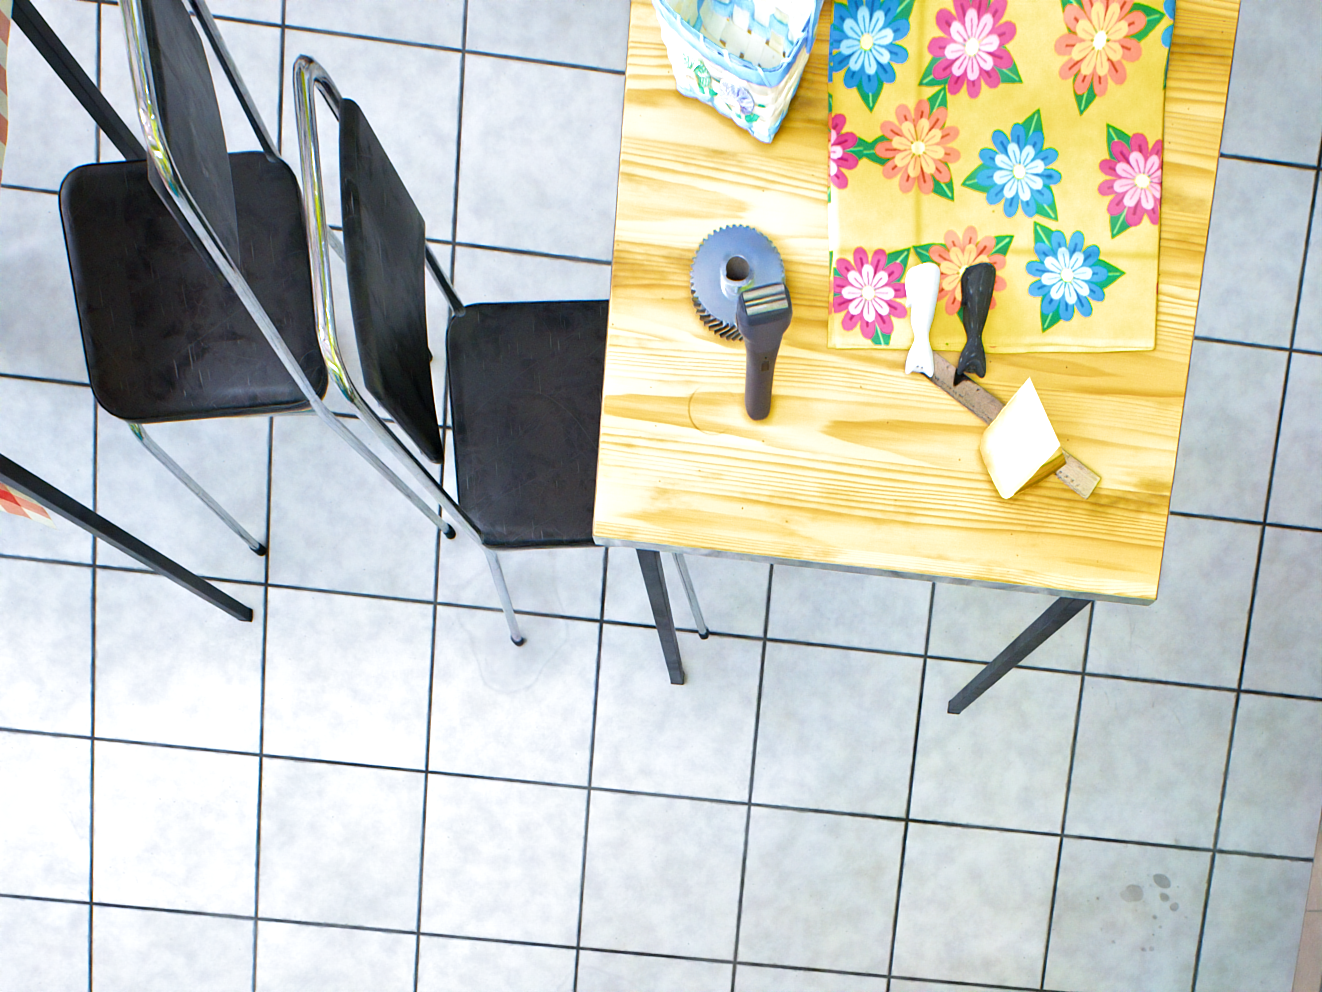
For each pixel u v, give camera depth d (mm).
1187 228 935
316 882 1715
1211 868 1773
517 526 1224
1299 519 1700
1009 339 939
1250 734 1745
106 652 1652
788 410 942
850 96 906
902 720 1718
